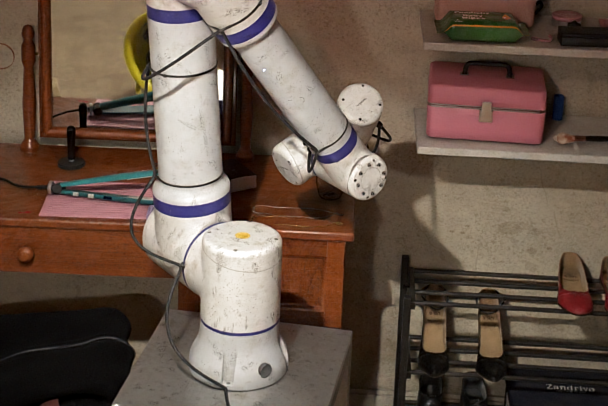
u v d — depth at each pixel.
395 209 3.928
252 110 3.787
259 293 2.949
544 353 4.043
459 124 3.615
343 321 4.032
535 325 4.018
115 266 3.493
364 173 3.099
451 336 4.036
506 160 3.877
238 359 2.975
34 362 3.369
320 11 3.768
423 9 3.759
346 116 3.228
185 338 3.168
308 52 3.803
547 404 3.826
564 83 3.808
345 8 3.764
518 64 3.796
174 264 3.039
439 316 3.919
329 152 3.054
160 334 3.181
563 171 3.881
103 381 3.301
